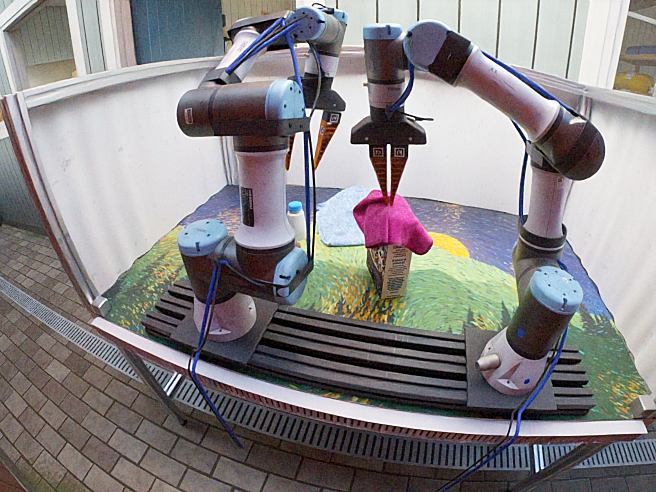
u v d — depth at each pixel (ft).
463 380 1.604
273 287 1.395
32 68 12.415
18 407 3.088
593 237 2.376
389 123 1.527
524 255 1.456
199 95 1.141
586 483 2.287
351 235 3.012
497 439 1.381
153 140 2.678
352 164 3.791
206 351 1.720
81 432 3.058
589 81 2.432
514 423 1.362
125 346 2.004
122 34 3.696
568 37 2.261
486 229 3.152
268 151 1.170
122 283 2.459
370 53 1.277
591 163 0.816
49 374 3.771
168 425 3.443
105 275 2.341
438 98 3.033
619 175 1.926
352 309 2.223
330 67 1.669
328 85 1.761
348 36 3.120
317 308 2.239
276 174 1.254
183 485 2.757
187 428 3.447
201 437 3.360
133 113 2.343
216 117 1.135
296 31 1.281
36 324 4.703
